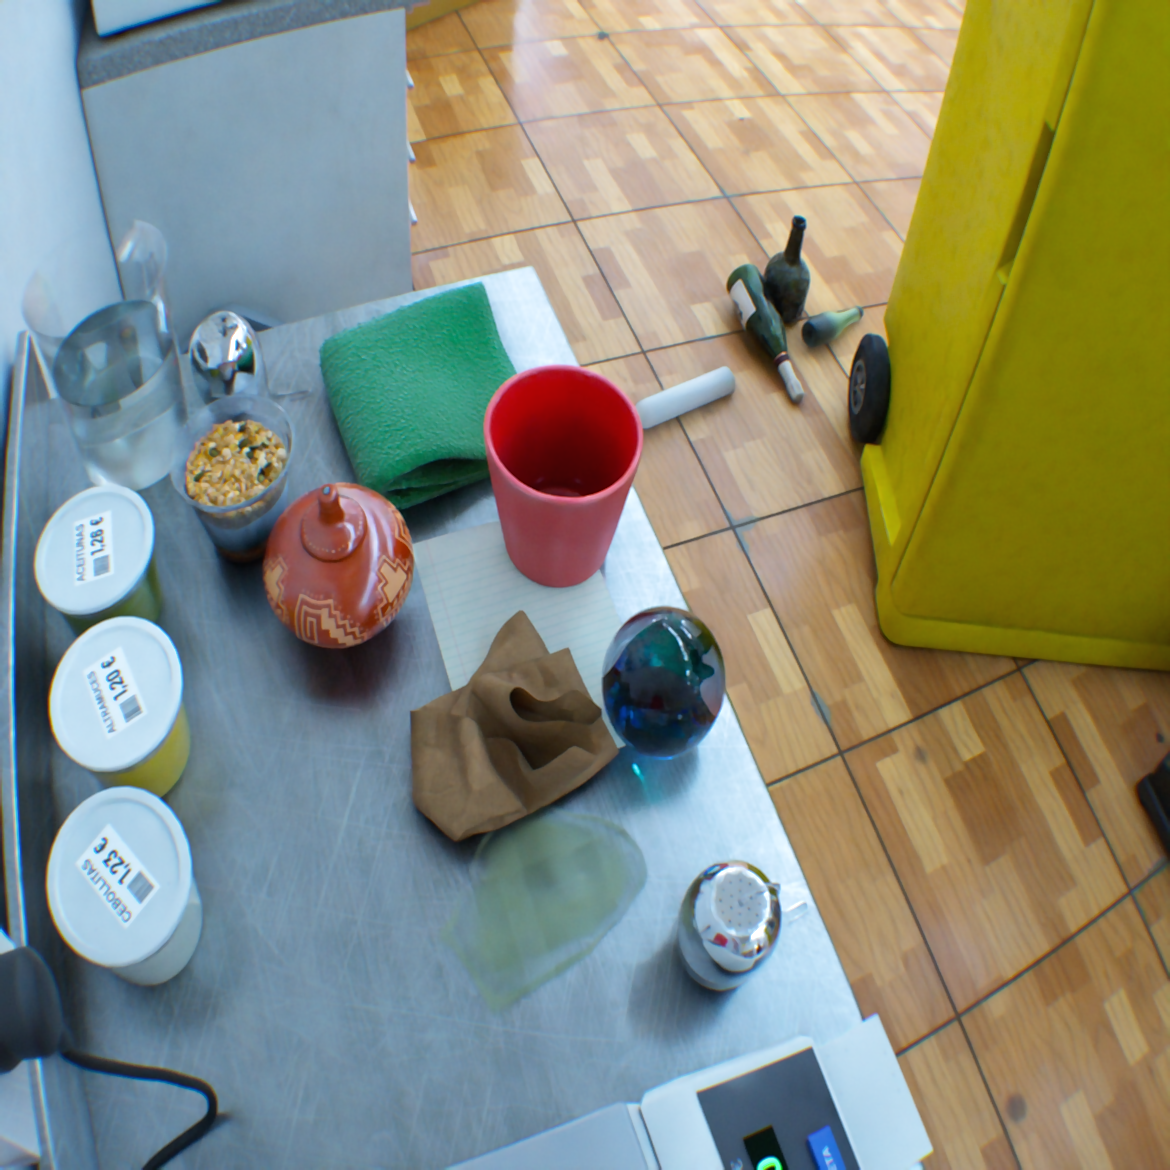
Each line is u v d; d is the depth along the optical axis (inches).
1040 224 44.91
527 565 26.37
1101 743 65.60
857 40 126.18
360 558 23.72
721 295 88.99
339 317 32.38
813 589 71.32
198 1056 19.25
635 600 26.95
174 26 46.12
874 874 59.36
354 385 28.91
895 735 65.05
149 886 18.94
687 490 75.51
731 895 21.76
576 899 22.20
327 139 54.70
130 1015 19.49
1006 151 50.08
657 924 22.04
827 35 125.65
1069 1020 53.92
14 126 30.09
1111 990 54.98
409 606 26.27
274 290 60.56
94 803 19.69
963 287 58.83
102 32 44.76
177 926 19.10
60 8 40.22
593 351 83.24
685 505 74.68
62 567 23.14
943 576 63.19
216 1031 19.63
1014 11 47.67
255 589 26.16
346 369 29.29
